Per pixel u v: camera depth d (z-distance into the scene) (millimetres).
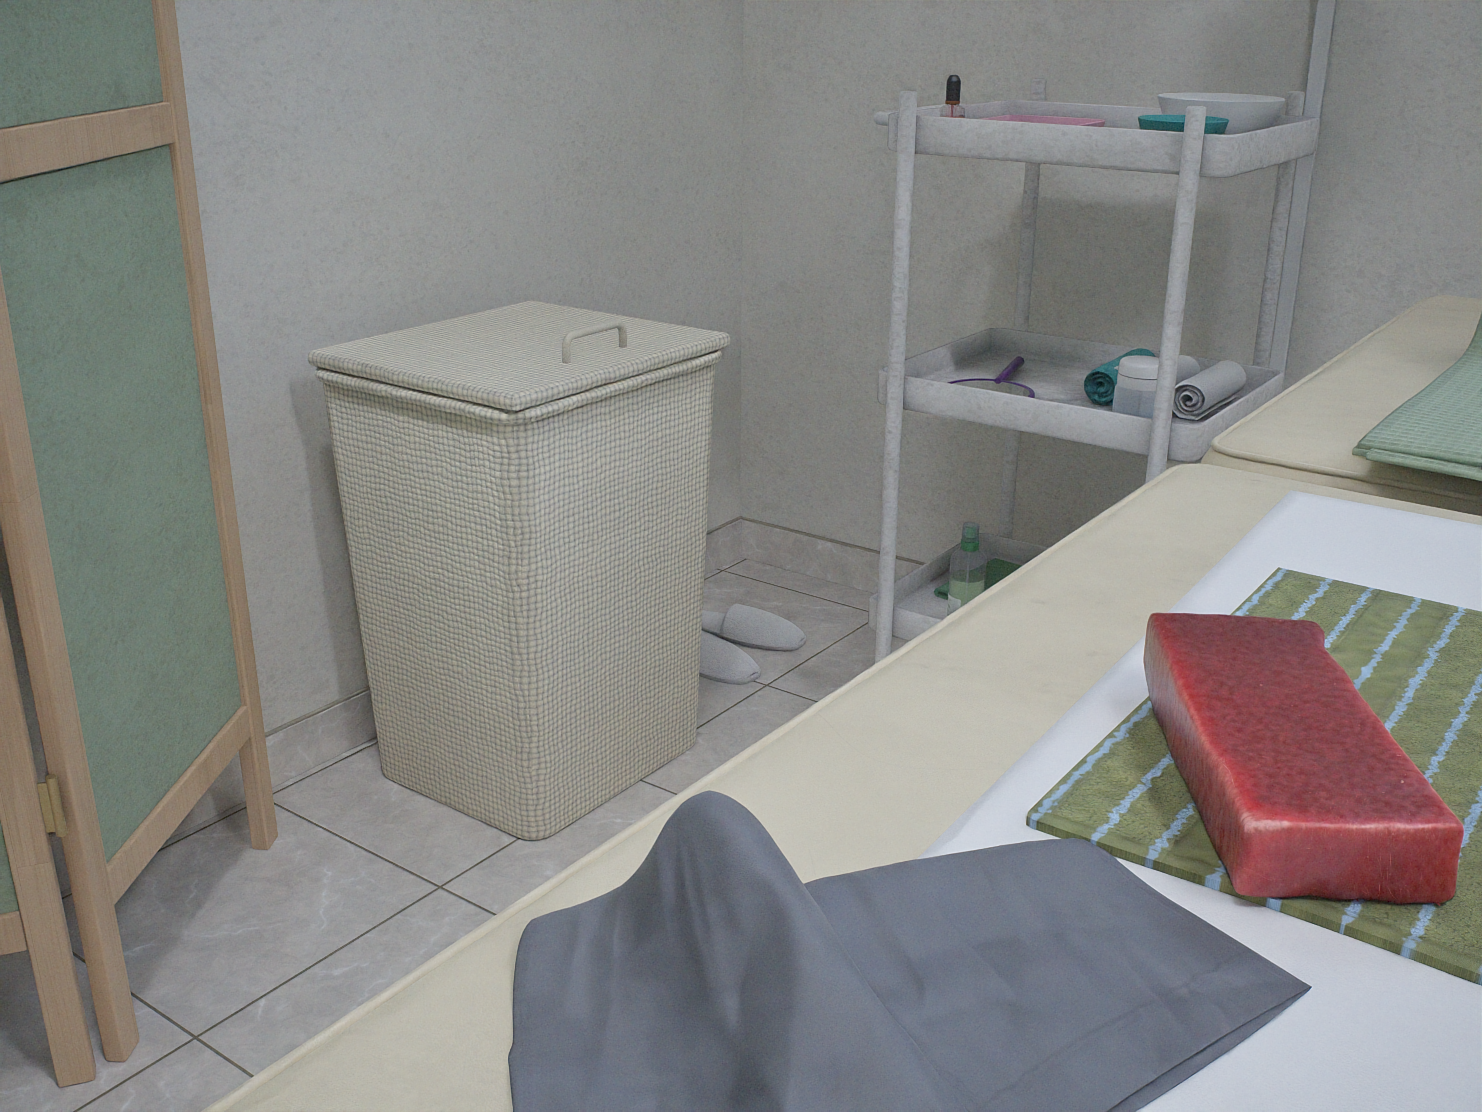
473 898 1676
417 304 1934
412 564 1739
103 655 1362
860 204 2332
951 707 636
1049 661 681
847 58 2269
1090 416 1703
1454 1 1750
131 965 1553
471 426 1594
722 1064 409
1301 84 1883
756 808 556
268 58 1668
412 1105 406
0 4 1155
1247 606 727
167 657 1496
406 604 1773
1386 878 484
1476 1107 403
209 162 1637
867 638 2358
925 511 2429
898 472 1876
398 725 1869
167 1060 1415
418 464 1671
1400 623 708
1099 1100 403
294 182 1735
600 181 2171
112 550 1373
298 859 1748
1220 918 488
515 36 1969
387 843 1783
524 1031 433
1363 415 1084
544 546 1645
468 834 1804
